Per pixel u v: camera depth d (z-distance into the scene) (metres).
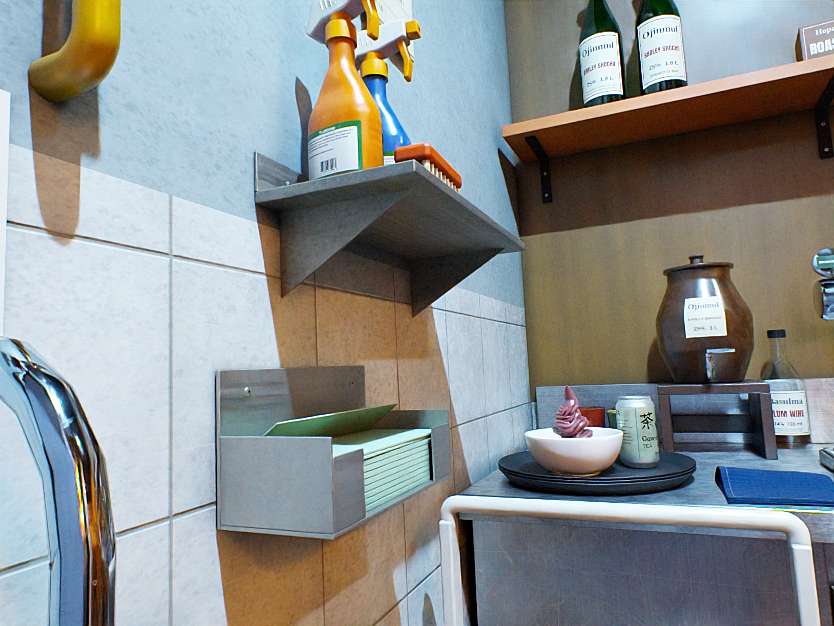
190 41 0.493
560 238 1.527
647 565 0.857
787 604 0.783
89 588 0.176
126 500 0.398
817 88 1.214
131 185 0.424
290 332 0.587
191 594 0.442
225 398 0.486
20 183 0.351
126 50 0.431
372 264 0.764
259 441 0.459
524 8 1.620
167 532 0.427
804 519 0.734
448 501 0.768
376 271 0.773
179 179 0.468
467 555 0.994
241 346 0.518
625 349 1.439
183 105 0.479
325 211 0.563
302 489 0.439
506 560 0.942
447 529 0.757
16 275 0.344
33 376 0.193
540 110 1.578
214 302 0.492
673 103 1.253
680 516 0.653
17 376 0.193
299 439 0.444
